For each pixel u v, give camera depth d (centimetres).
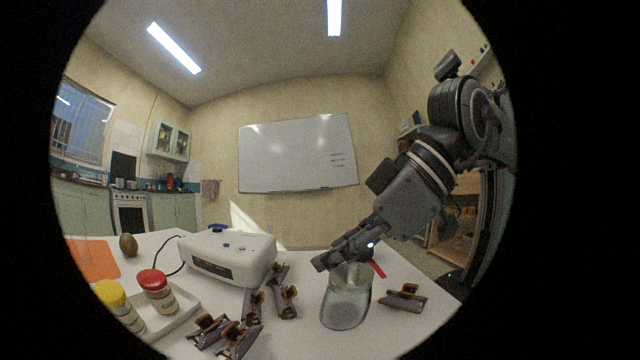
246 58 171.0
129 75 98.2
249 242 28.6
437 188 5.4
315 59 180.0
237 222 189.5
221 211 199.1
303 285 19.9
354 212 157.8
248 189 195.7
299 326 8.3
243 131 219.2
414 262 58.6
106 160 75.0
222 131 231.7
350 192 165.3
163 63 128.2
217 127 236.9
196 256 20.7
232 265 18.9
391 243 116.1
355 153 173.0
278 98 220.6
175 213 158.5
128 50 63.1
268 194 189.2
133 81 111.1
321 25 117.1
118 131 98.1
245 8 89.0
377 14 77.6
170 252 25.7
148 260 16.2
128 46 57.2
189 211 193.4
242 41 138.6
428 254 54.6
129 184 102.0
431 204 5.2
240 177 202.6
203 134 242.4
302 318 10.1
